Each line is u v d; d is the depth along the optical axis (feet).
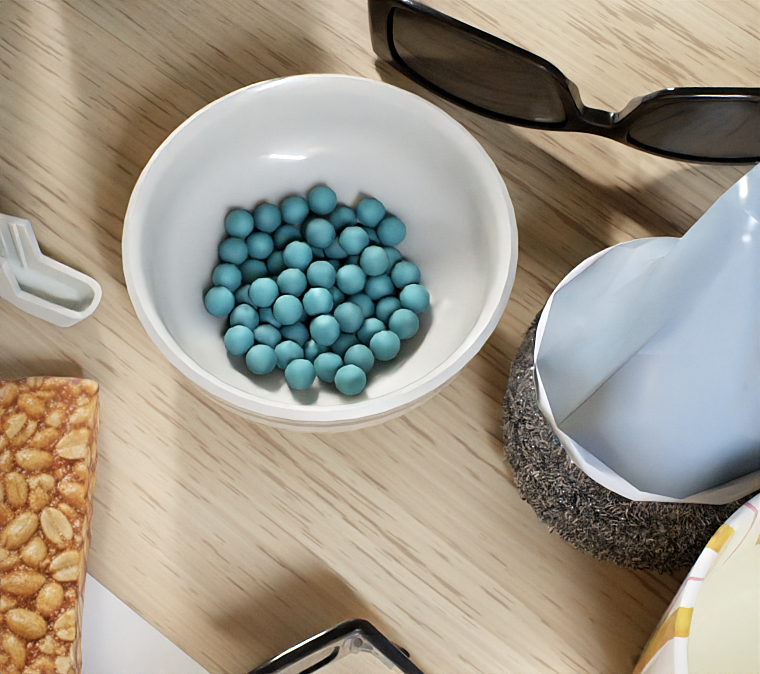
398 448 1.453
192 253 1.474
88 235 1.535
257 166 1.506
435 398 1.474
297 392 1.424
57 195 1.553
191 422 1.458
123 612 1.379
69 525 1.360
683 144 1.552
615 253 1.347
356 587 1.398
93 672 1.356
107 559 1.403
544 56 1.632
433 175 1.491
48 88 1.604
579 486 1.320
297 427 1.357
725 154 1.566
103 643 1.367
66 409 1.405
